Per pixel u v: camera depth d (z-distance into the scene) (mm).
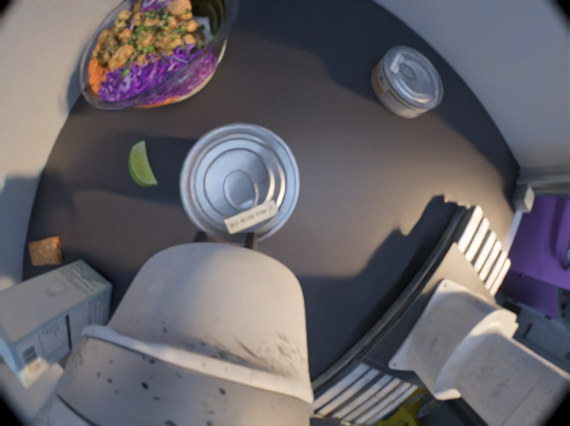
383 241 254
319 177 247
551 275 433
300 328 68
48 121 192
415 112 226
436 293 208
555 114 118
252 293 66
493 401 70
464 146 253
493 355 107
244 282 69
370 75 244
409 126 249
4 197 149
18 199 187
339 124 245
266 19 234
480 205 259
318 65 241
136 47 162
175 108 237
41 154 209
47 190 231
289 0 233
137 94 151
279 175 139
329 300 255
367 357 213
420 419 952
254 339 53
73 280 182
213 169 138
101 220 239
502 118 232
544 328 575
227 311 57
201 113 238
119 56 151
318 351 258
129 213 240
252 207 138
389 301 259
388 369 216
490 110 246
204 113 239
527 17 62
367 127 247
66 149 230
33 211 230
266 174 139
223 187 136
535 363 59
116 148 235
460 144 253
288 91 241
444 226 257
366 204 251
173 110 237
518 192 249
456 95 249
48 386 163
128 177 238
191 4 174
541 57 86
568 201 449
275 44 237
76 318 153
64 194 233
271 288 72
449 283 208
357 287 255
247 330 54
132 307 55
